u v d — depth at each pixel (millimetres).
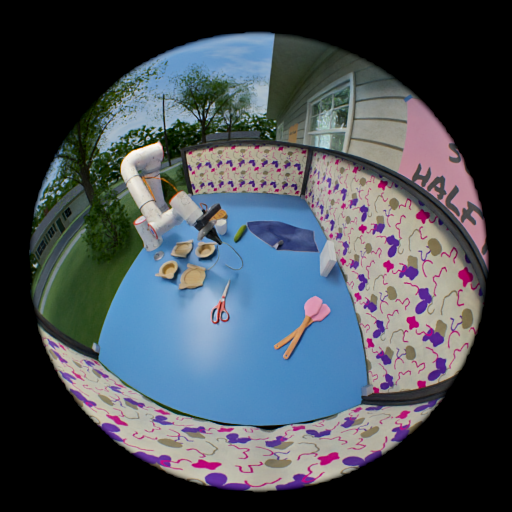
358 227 540
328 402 275
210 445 101
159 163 479
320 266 692
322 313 511
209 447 91
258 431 202
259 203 1185
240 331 474
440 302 121
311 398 297
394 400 113
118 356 301
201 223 438
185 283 589
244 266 687
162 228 472
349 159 459
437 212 115
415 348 163
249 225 929
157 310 495
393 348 253
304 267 694
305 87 754
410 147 157
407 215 253
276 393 321
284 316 519
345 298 570
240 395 314
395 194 291
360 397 255
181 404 255
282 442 137
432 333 120
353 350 402
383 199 359
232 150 1033
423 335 151
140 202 403
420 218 202
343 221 677
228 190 1365
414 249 238
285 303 558
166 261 690
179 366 357
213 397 299
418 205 199
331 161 702
